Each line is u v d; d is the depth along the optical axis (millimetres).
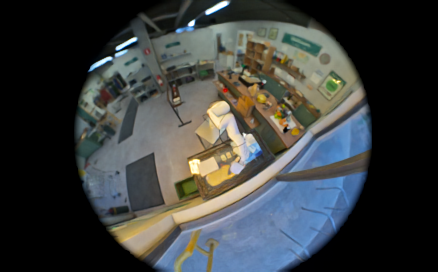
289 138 1101
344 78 616
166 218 499
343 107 494
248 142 1034
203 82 3401
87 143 1097
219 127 564
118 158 1638
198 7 1461
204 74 3263
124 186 1303
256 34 1893
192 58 2698
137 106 2750
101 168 1340
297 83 1824
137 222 401
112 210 633
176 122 2308
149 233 262
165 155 1835
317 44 724
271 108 1387
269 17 1943
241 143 581
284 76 2094
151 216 606
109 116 2576
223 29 2914
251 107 1336
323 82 1126
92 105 1835
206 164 899
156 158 1780
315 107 1620
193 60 2792
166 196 1394
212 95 2909
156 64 2034
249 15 2329
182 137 2082
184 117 2398
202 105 2644
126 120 2372
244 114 1501
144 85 2472
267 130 1388
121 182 1331
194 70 3146
